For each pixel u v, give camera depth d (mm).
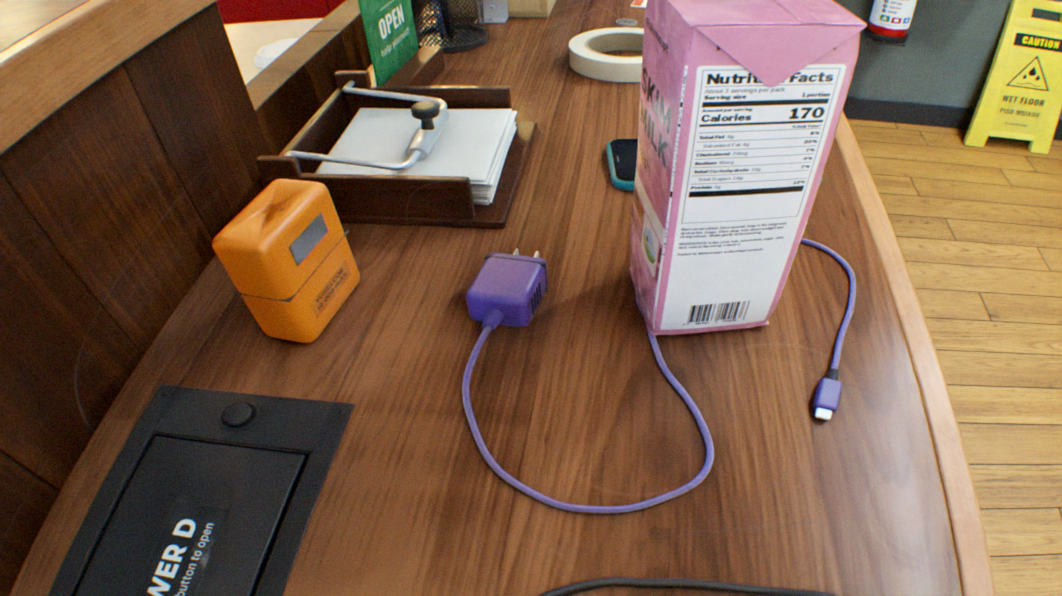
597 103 636
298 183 381
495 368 396
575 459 349
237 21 2362
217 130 482
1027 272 1639
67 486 333
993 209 1845
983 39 1913
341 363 400
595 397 379
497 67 705
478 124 548
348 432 363
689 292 374
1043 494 1162
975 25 1878
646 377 389
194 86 444
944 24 1896
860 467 339
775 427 360
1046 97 1949
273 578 297
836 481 333
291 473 341
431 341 413
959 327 1501
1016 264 1663
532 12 815
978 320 1517
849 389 377
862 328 413
